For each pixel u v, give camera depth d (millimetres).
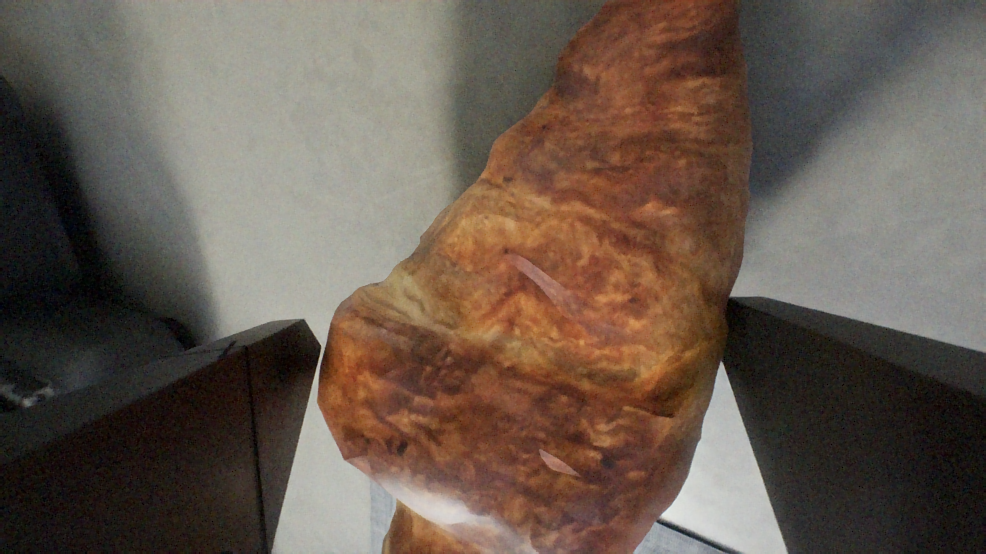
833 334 63
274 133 150
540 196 76
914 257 93
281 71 140
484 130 121
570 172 75
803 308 79
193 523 62
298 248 165
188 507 61
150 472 55
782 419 73
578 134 75
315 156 147
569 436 78
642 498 80
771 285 106
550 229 75
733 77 72
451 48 116
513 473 80
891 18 82
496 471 80
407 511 91
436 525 86
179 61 155
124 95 173
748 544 134
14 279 182
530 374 78
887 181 91
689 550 142
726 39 72
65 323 177
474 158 125
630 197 73
